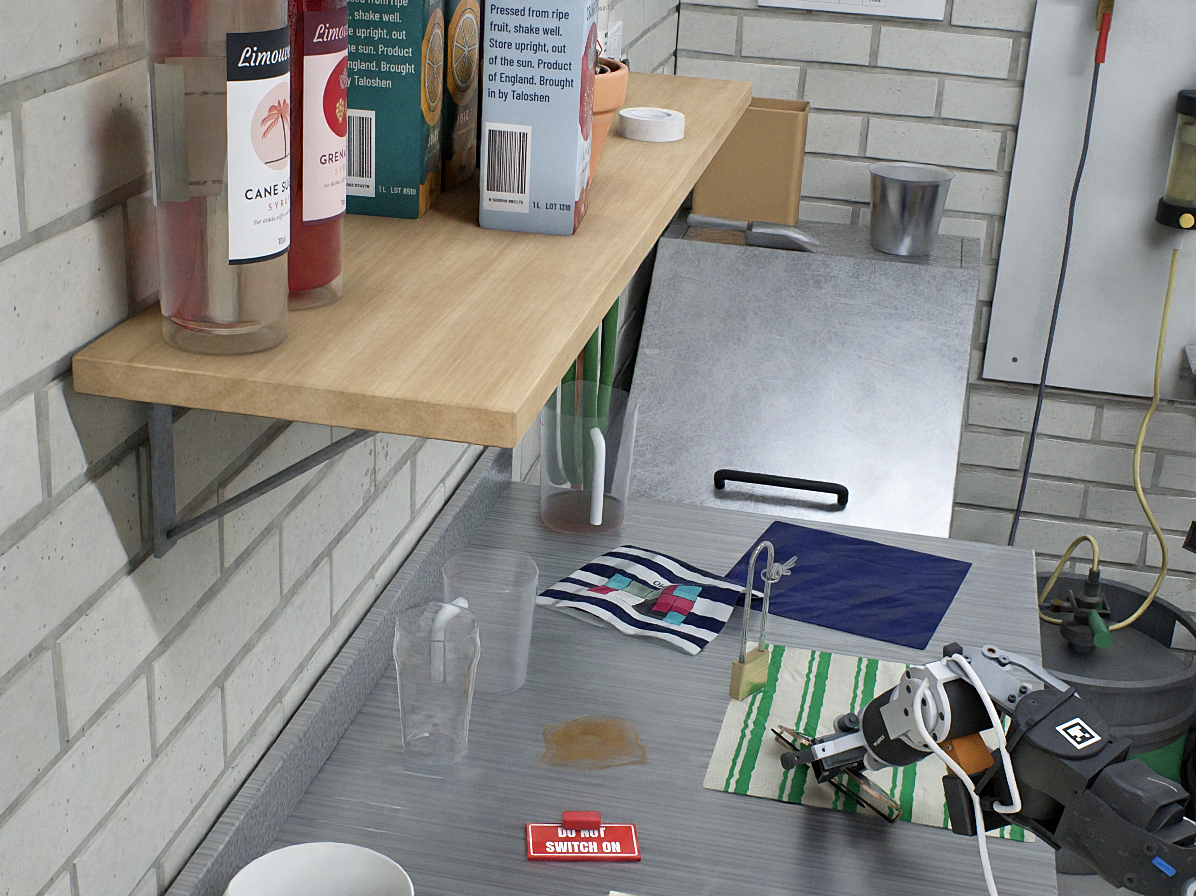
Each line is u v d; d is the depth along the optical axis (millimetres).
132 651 1067
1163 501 3022
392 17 1164
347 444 1017
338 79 978
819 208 2961
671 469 2578
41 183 890
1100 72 2770
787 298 2666
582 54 1151
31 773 954
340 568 1466
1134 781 1148
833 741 1315
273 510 1280
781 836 1347
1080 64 2772
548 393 956
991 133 2856
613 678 1561
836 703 1539
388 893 1179
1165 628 2993
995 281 2932
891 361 2606
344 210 1019
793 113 2757
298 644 1379
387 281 1076
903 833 1359
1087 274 2889
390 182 1207
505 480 1933
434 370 931
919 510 2511
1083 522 3070
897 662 1616
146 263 1023
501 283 1085
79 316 946
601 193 1315
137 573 1061
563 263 1134
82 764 1020
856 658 1617
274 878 1181
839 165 2929
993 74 2823
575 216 1193
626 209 1274
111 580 1036
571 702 1518
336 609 1469
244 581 1243
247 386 908
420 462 1662
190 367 915
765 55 2889
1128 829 1126
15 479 900
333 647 1470
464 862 1295
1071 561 3100
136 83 979
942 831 1365
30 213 884
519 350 968
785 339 2639
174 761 1156
